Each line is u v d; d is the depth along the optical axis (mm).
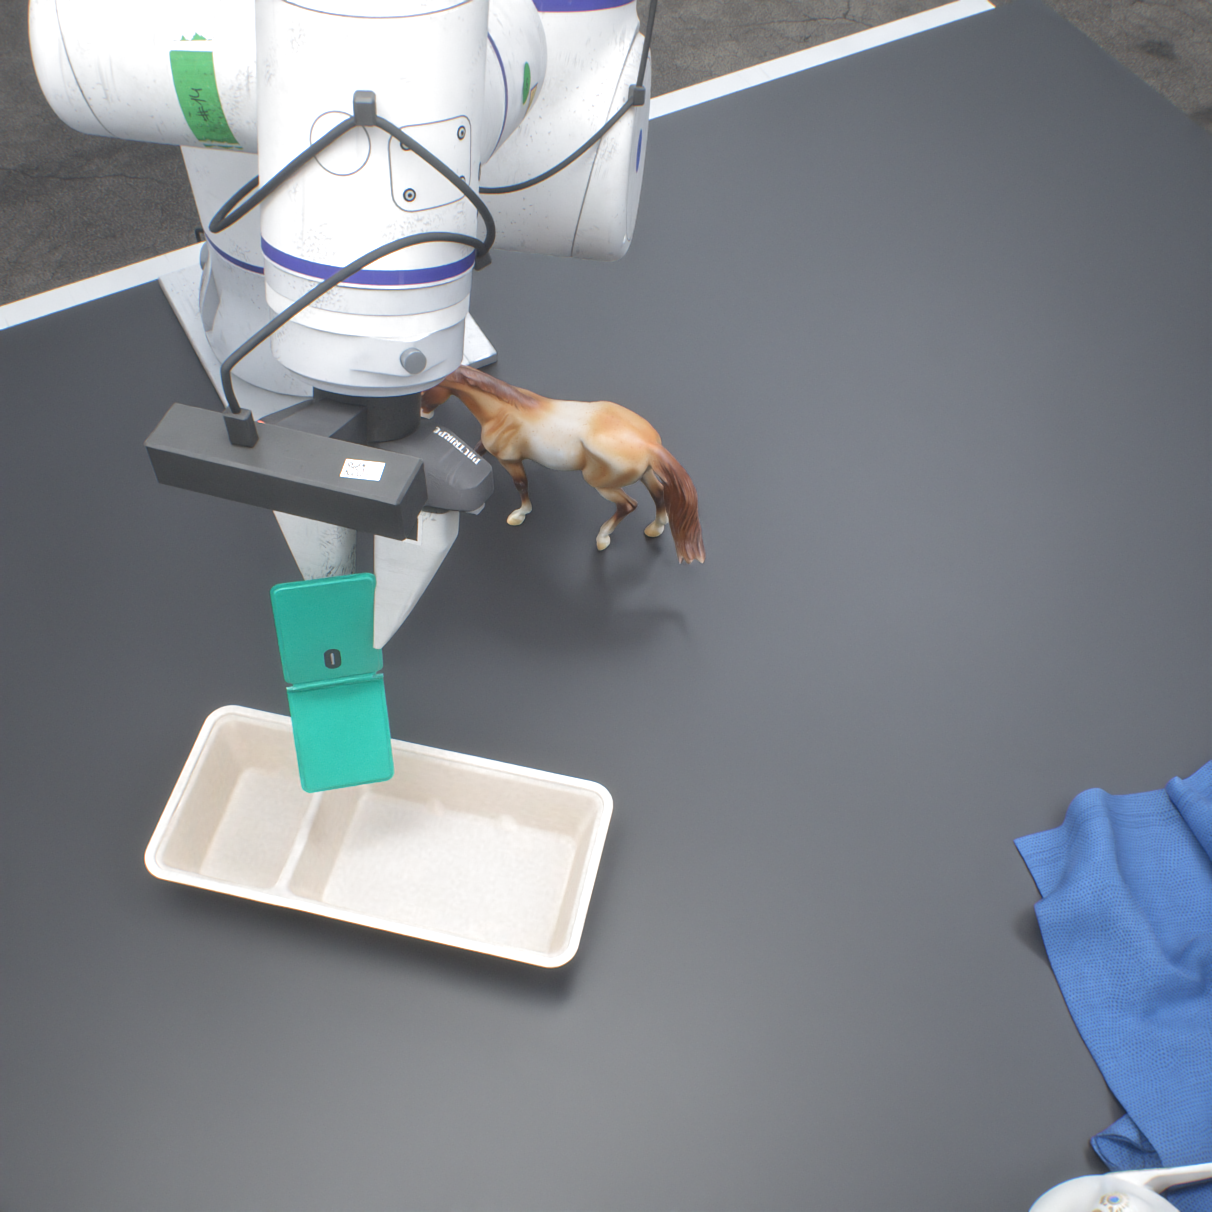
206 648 981
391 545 710
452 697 961
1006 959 860
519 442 964
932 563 1036
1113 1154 791
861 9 2985
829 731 951
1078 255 1238
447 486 676
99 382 1127
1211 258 1239
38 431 1095
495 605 1007
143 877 881
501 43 664
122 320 1168
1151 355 1167
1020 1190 782
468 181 610
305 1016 831
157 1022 828
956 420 1120
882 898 882
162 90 690
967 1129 801
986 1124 803
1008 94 1373
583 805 878
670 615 1005
